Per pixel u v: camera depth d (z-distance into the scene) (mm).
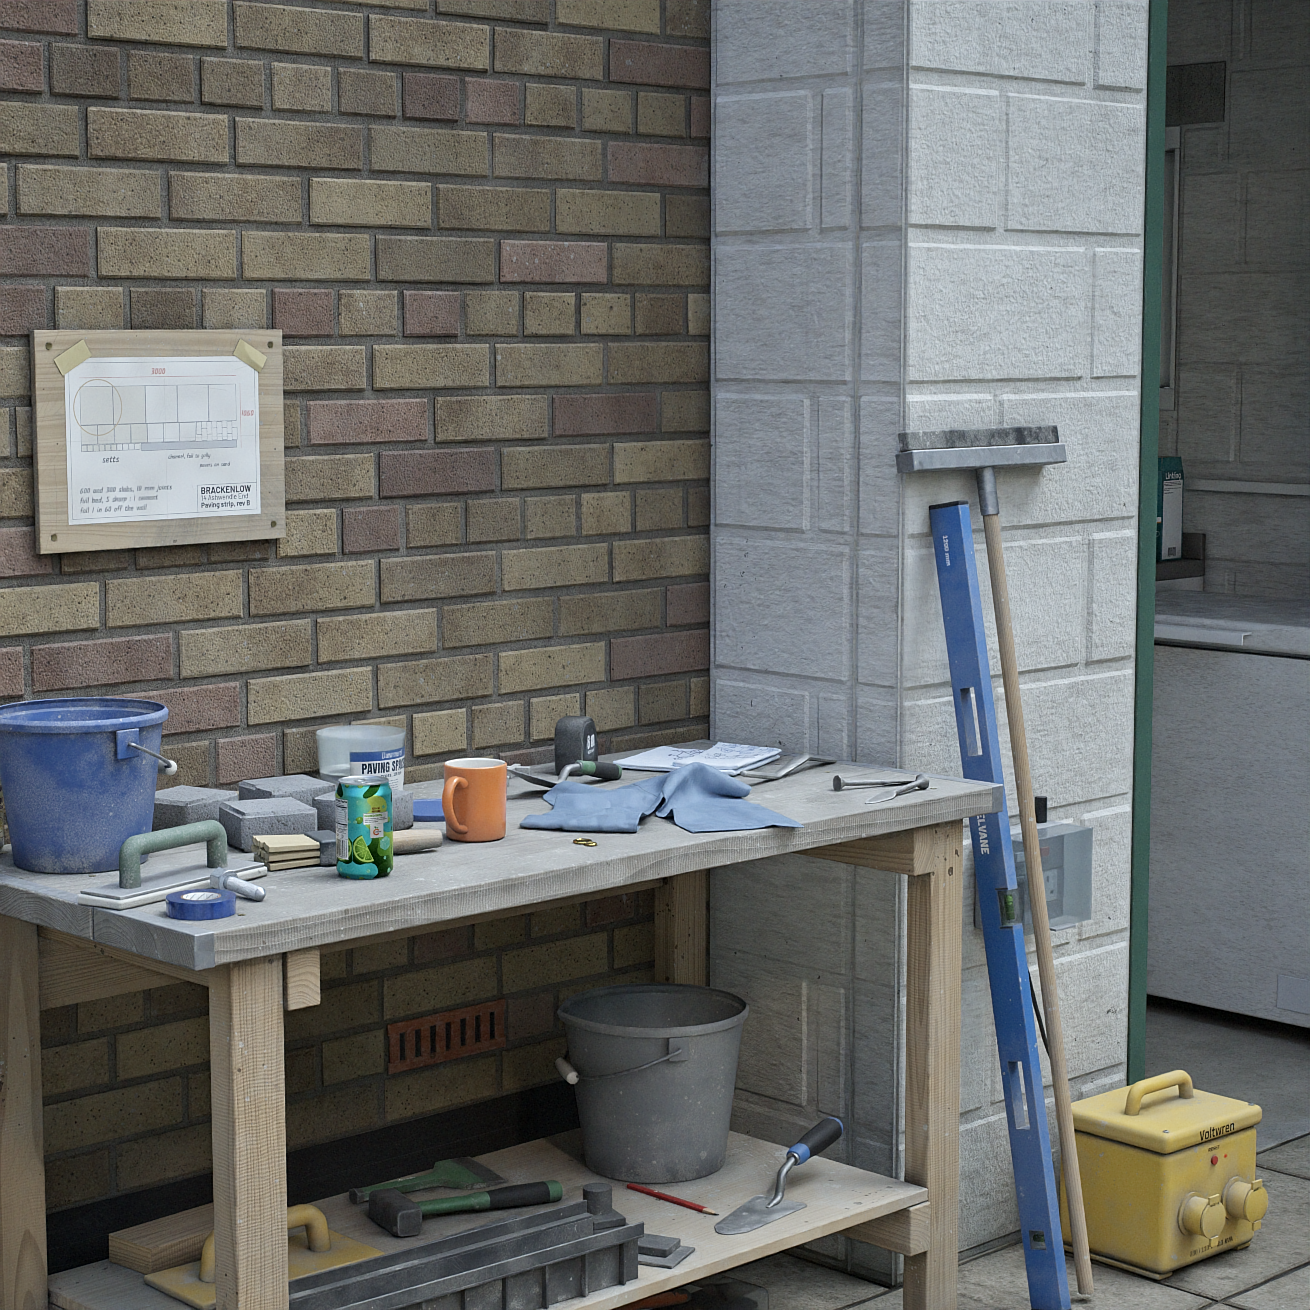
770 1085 4259
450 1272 3369
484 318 3897
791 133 4053
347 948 3736
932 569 4020
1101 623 4321
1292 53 5978
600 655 4114
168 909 2972
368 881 3164
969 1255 4233
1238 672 5496
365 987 3851
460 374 3874
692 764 3680
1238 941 5551
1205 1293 4075
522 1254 3444
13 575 3397
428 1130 3958
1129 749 4408
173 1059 3630
